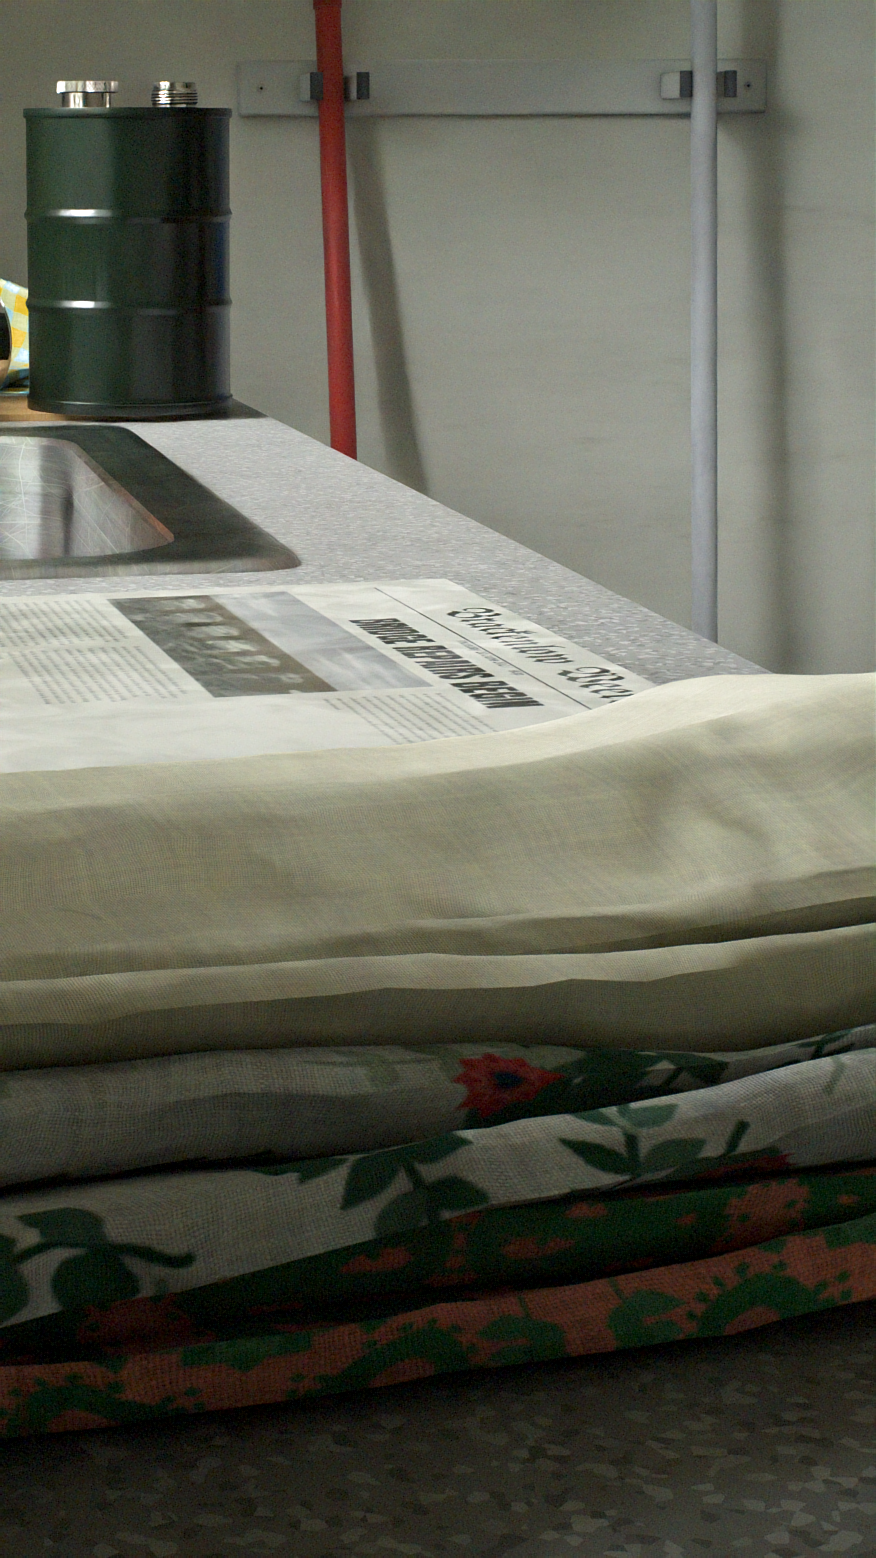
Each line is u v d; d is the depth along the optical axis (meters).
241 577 0.969
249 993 0.338
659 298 2.620
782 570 2.673
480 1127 0.345
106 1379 0.310
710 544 2.554
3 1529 0.293
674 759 0.474
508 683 0.724
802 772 0.471
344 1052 0.343
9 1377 0.306
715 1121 0.339
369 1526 0.293
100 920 0.412
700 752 0.477
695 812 0.460
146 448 1.374
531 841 0.448
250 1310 0.331
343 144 2.500
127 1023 0.331
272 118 2.539
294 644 0.785
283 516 1.135
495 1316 0.323
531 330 2.604
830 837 0.454
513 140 2.578
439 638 0.793
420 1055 0.344
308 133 2.547
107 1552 0.288
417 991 0.346
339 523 1.111
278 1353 0.315
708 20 2.506
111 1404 0.310
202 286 1.562
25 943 0.404
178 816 0.440
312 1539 0.291
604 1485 0.302
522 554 1.019
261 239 2.552
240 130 2.536
